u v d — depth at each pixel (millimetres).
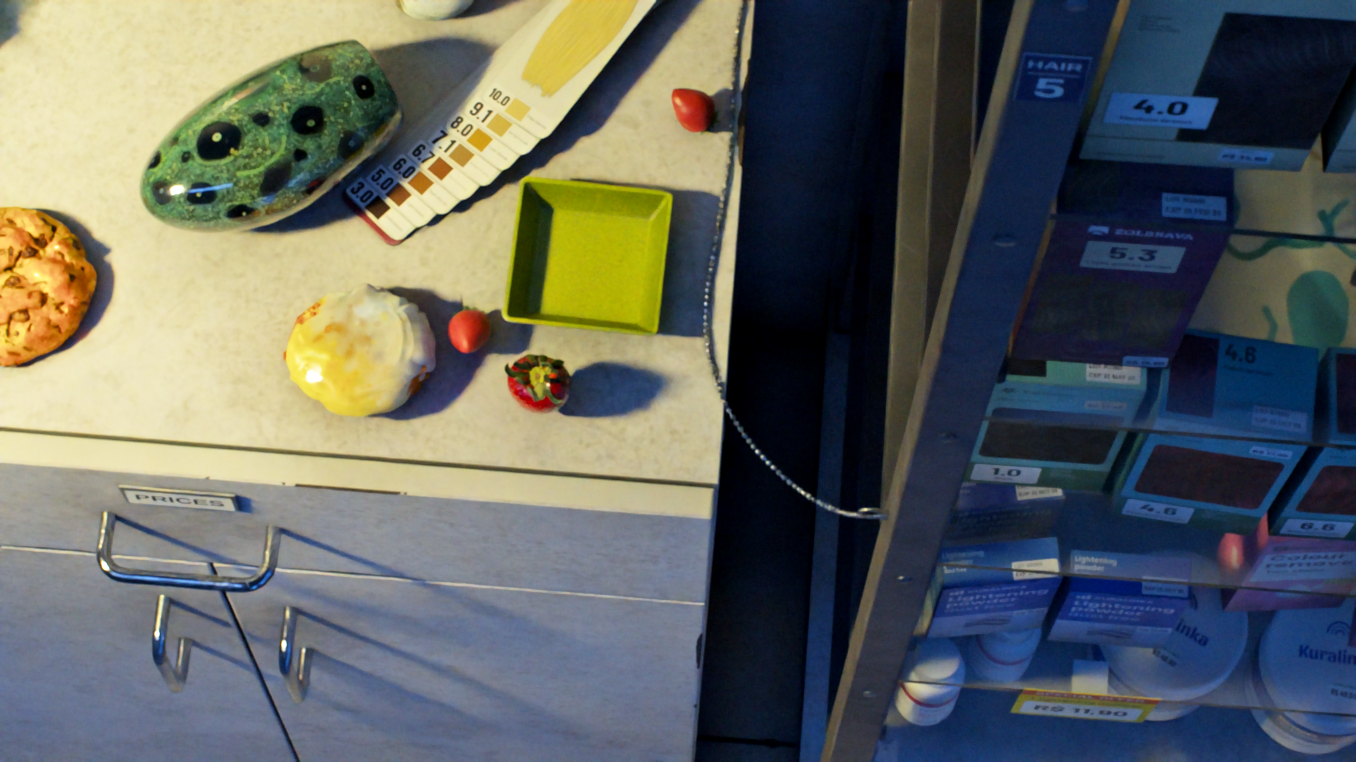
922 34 1755
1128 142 1188
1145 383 1507
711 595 2525
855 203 2320
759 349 2601
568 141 1723
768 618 2519
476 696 2057
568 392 1635
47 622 1965
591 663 1952
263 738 2225
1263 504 1594
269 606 1886
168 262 1693
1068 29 1037
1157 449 1542
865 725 1958
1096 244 1296
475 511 1670
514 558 1748
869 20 2062
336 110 1658
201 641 1978
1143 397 1513
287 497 1673
